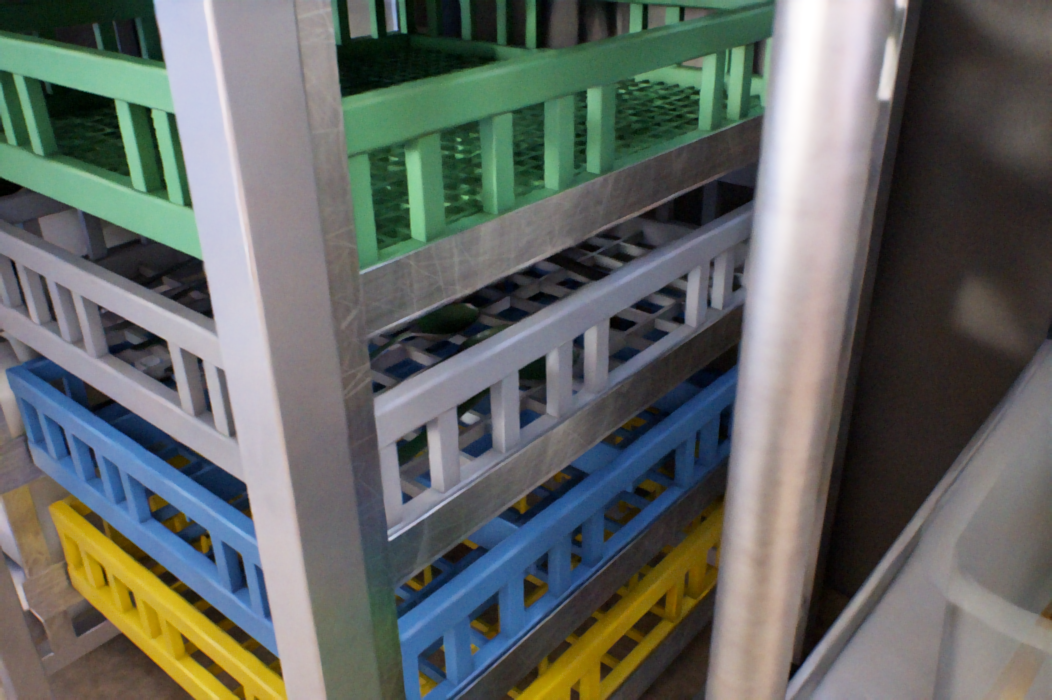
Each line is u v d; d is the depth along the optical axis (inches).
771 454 9.37
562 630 24.86
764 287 8.71
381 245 18.44
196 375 22.28
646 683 30.57
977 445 20.32
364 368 15.90
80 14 29.25
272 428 13.46
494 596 25.93
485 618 44.62
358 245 15.72
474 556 27.39
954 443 34.33
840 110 7.75
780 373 8.95
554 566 24.46
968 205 30.92
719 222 26.15
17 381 30.57
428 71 35.35
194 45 11.16
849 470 37.73
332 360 13.78
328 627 15.44
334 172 14.18
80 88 20.05
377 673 16.86
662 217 34.68
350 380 15.72
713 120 23.87
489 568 21.77
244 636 43.82
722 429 41.28
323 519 14.60
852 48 7.52
